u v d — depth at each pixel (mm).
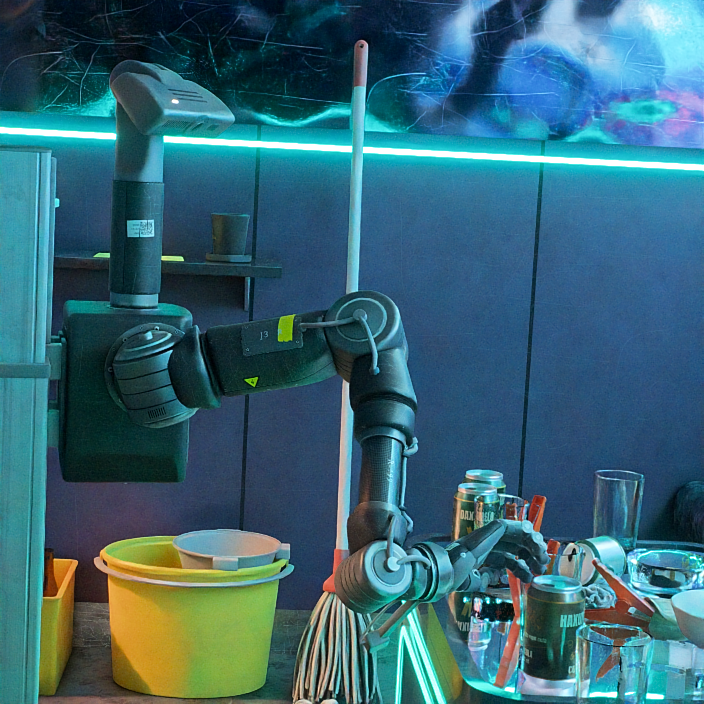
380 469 1789
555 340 3497
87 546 3501
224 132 3408
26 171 1902
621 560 2244
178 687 3234
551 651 1794
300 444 3497
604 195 3464
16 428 1925
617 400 3520
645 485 3547
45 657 3199
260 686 3320
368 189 3438
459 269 3468
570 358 3504
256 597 3252
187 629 3212
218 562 3193
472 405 3506
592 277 3485
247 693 3288
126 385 1894
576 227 3470
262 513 3512
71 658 3449
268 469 3501
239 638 3246
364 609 1741
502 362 3498
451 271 3468
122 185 2019
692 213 3479
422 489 3523
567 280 3483
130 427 2003
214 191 3422
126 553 3386
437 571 1756
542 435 3521
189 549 3370
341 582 1740
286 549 3305
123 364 1886
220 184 3421
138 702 3203
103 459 2007
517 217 3461
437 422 3506
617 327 3501
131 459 2014
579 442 3527
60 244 3420
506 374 3501
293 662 3499
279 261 3394
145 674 3244
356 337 1860
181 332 1999
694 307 3504
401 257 3459
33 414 1928
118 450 2005
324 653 3232
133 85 1923
